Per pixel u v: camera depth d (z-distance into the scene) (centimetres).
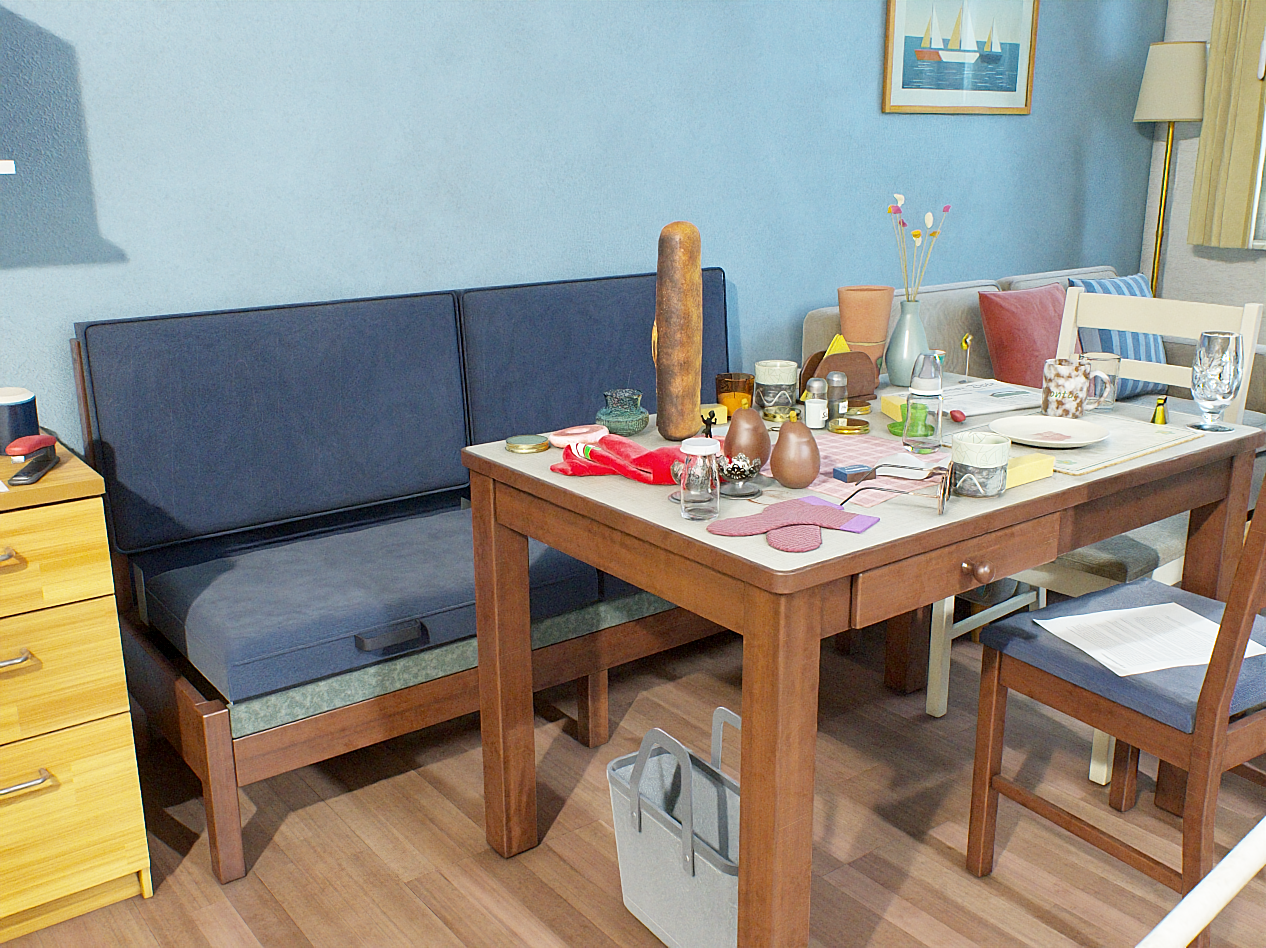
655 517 161.0
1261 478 369.6
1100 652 184.5
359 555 240.4
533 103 280.7
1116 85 418.3
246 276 248.5
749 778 153.1
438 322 264.6
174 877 208.7
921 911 198.4
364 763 246.6
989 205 390.1
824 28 330.7
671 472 167.4
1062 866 210.4
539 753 250.2
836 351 227.2
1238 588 158.2
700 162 314.3
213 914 198.6
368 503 262.1
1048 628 193.5
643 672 288.0
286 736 208.0
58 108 221.0
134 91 228.2
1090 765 237.2
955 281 387.8
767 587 142.0
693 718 264.9
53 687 184.6
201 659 208.5
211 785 201.2
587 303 287.5
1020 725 261.0
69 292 228.7
